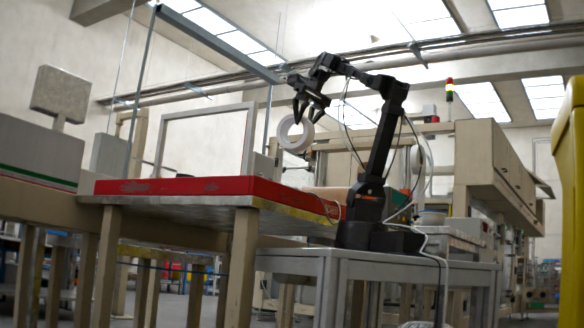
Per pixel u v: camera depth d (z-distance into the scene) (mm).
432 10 10018
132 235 1651
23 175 1447
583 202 1505
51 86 2012
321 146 3900
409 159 3516
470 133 4509
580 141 1557
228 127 14387
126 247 1679
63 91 2064
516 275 6986
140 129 4407
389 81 1210
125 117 4594
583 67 9889
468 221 3478
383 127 1207
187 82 8965
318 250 930
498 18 9934
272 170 3340
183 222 1727
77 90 2127
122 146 4627
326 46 12262
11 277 3679
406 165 3512
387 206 1917
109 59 10941
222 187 1145
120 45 11214
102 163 4422
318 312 890
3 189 1262
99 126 10668
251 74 8431
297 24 11278
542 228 8097
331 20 10947
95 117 10584
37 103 1954
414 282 977
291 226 1472
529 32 5995
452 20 10305
